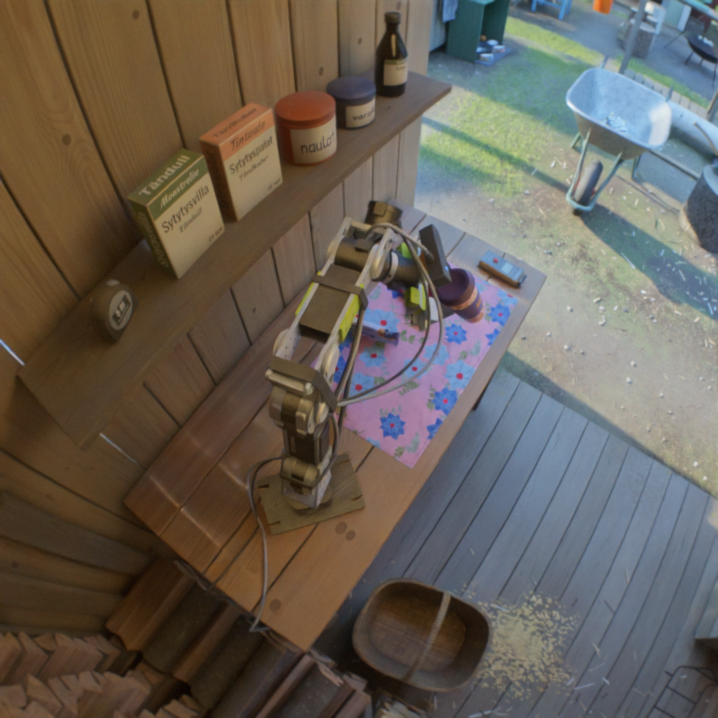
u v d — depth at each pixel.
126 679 0.914
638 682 1.445
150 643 1.114
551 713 1.416
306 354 1.206
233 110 0.722
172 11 0.493
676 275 2.483
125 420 0.892
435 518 1.827
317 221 1.178
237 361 1.190
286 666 1.279
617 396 2.093
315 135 0.733
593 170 2.347
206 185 0.618
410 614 1.635
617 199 2.782
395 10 0.912
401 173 1.452
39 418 0.668
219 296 0.669
